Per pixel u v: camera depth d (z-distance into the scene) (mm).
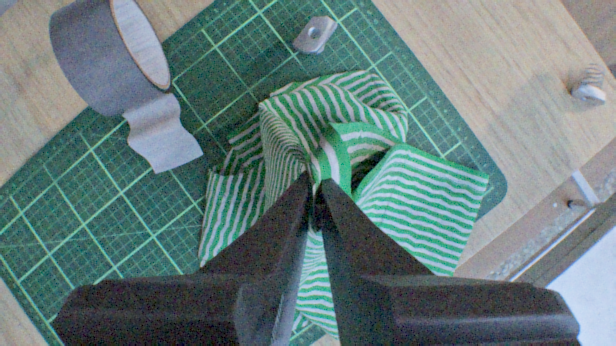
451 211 313
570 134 317
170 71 319
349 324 83
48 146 329
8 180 331
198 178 325
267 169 207
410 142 319
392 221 313
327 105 273
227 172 322
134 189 327
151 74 312
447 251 315
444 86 320
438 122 318
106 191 328
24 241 332
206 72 323
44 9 329
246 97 322
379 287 56
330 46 319
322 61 319
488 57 318
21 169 330
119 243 329
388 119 276
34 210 331
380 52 318
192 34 322
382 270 74
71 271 331
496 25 317
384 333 54
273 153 188
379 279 64
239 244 83
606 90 315
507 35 317
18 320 338
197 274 71
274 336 79
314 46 288
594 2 1084
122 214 328
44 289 332
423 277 67
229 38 321
